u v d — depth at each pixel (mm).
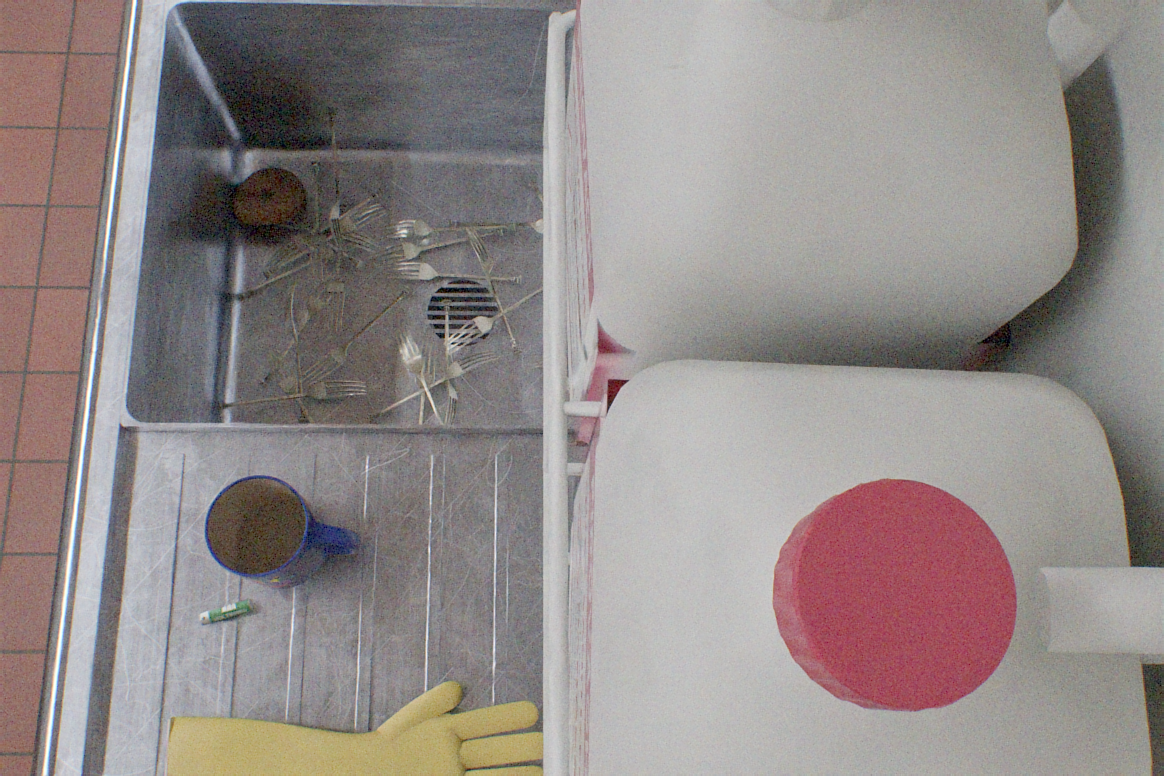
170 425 959
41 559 1822
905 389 294
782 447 269
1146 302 329
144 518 955
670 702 264
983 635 217
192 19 1103
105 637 926
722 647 249
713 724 253
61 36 2087
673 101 303
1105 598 237
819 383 294
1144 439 329
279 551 942
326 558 952
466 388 1292
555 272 421
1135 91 335
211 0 1076
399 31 1125
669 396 301
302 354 1294
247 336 1297
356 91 1237
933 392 293
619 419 311
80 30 2092
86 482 944
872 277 322
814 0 276
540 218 1355
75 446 954
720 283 320
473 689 928
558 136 437
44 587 1810
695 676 256
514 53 1165
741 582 249
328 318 1308
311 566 915
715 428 282
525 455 985
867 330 356
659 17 311
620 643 290
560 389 409
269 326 1301
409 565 954
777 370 308
